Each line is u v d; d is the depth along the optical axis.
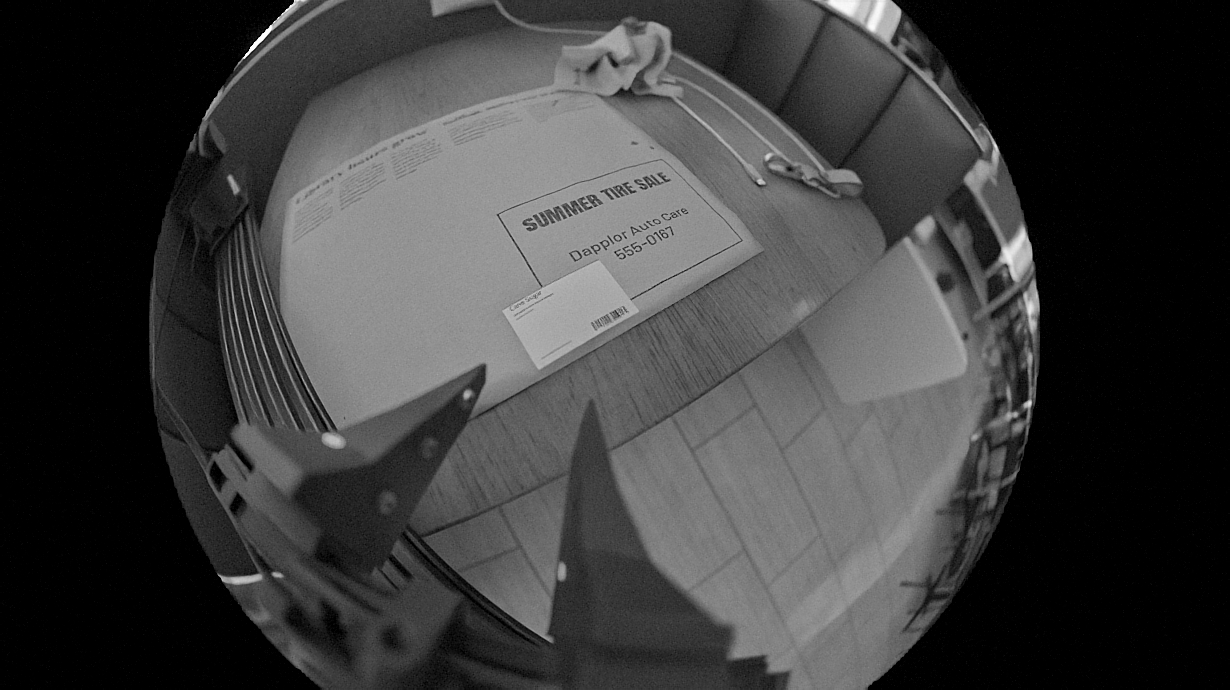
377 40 0.267
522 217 0.183
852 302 0.756
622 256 0.178
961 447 0.925
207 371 0.237
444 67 0.283
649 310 0.166
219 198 0.110
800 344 1.040
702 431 0.885
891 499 0.813
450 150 0.207
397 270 0.161
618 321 0.160
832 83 0.398
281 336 0.128
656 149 0.227
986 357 1.310
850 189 0.253
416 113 0.231
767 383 0.965
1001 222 0.949
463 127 0.219
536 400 0.143
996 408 1.004
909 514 0.778
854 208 0.247
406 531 0.105
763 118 0.293
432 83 0.261
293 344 0.135
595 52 0.239
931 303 0.470
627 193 0.200
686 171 0.218
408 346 0.145
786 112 0.562
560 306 0.158
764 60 0.508
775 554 0.739
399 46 0.304
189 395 0.168
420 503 0.118
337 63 0.254
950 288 0.682
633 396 0.149
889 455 0.891
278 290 0.147
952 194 1.722
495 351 0.149
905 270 0.524
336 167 0.197
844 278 0.200
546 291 0.161
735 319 0.172
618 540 0.059
